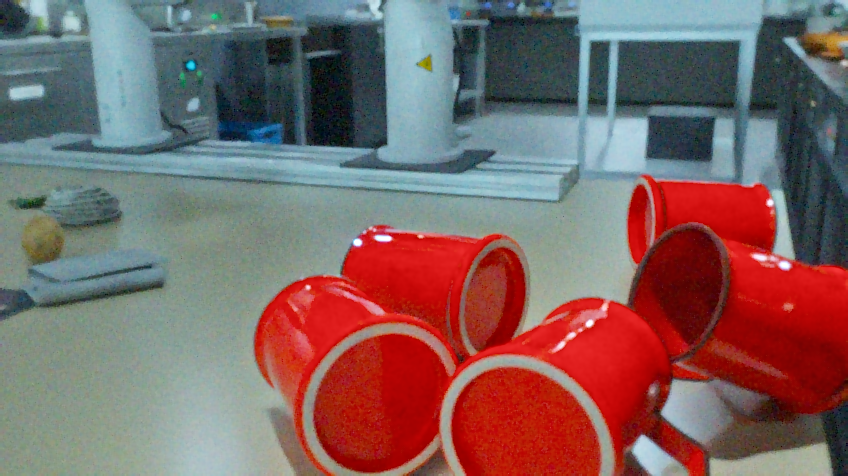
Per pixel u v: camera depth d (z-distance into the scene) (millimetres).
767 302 458
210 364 602
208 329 668
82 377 583
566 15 8574
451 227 971
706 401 537
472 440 417
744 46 4760
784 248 872
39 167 1379
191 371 591
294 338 458
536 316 688
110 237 945
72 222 993
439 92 1162
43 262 853
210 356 616
